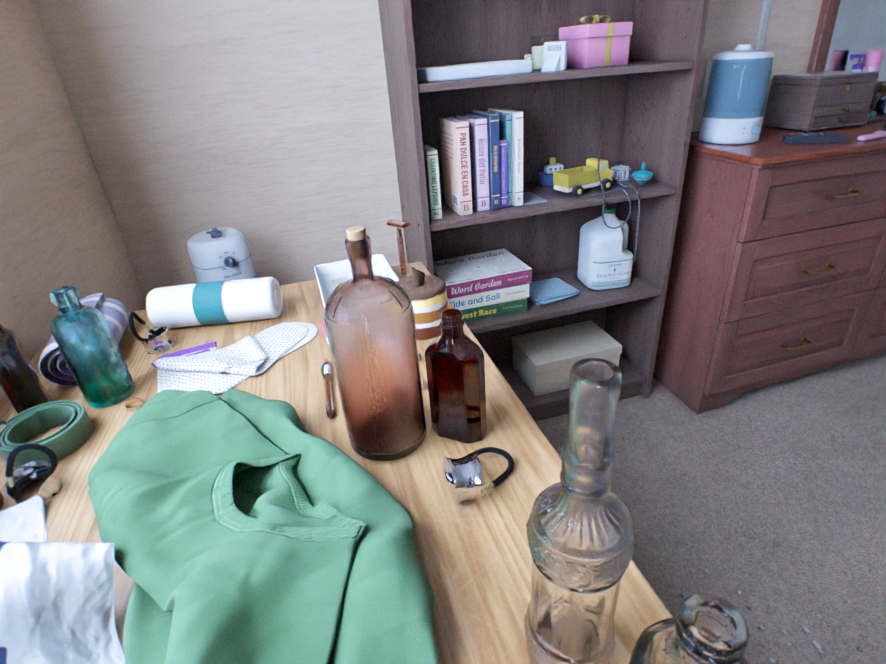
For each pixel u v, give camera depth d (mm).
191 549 401
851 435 1546
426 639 334
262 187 1421
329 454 487
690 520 1325
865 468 1425
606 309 1929
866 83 1502
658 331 1658
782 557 1205
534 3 1366
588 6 1406
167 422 536
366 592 354
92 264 1165
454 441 561
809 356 1689
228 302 826
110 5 1142
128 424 532
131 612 369
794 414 1654
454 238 1624
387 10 1182
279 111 1344
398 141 1366
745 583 1156
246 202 1428
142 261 1423
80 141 1220
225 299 826
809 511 1315
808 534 1254
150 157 1310
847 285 1577
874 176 1409
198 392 577
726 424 1640
